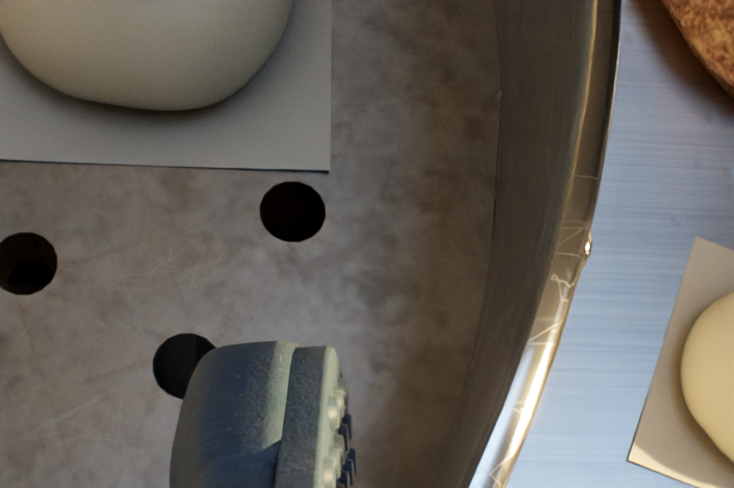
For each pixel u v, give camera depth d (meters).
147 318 0.287
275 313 0.291
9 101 0.300
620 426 0.446
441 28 0.318
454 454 0.255
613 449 0.443
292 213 0.420
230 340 0.288
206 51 0.285
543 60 0.268
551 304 0.203
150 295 0.289
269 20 0.295
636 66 0.492
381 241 0.299
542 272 0.206
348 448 0.131
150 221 0.295
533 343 0.201
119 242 0.292
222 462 0.116
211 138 0.302
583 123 0.214
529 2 0.286
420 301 0.295
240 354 0.128
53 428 0.277
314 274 0.295
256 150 0.302
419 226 0.301
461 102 0.312
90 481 0.274
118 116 0.302
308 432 0.118
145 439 0.279
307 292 0.293
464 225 0.302
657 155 0.481
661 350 0.456
